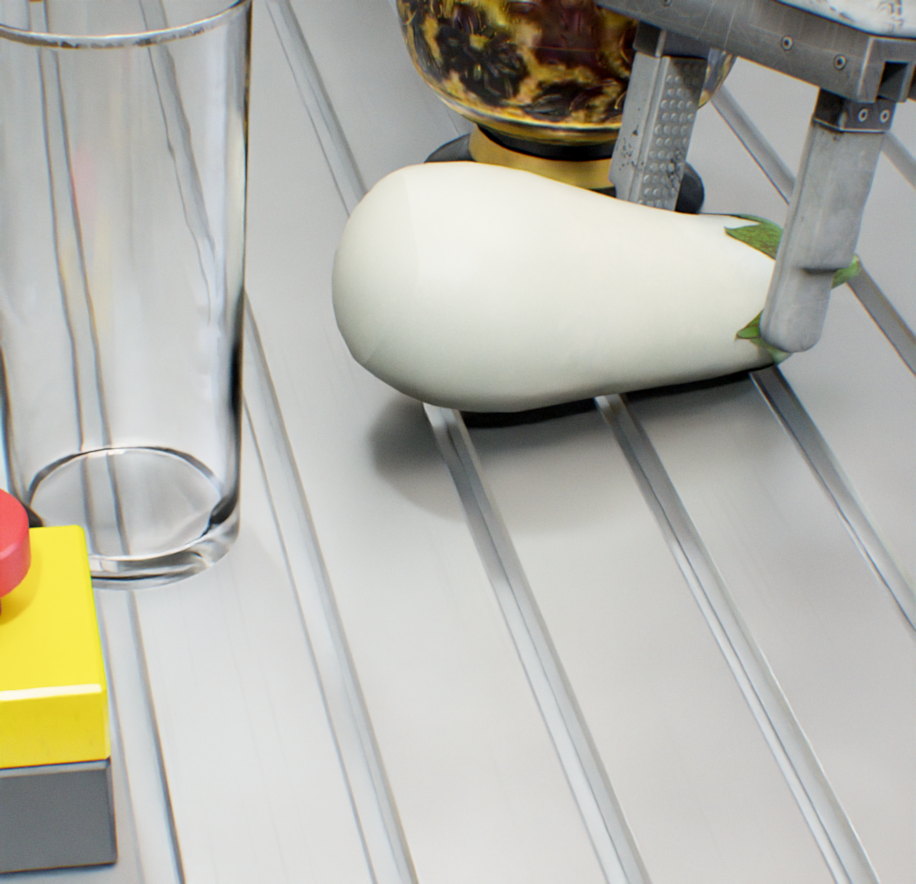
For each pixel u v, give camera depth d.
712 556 0.677
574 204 0.712
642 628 0.646
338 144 0.926
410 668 0.628
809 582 0.667
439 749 0.599
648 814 0.579
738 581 0.666
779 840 0.571
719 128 0.935
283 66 0.975
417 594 0.657
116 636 0.655
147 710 0.615
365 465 0.713
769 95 0.966
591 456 0.721
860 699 0.621
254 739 0.600
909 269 0.836
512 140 0.847
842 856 0.579
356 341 0.706
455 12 0.797
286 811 0.576
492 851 0.566
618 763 0.596
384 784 0.588
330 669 0.646
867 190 0.717
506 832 0.572
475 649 0.636
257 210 0.859
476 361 0.694
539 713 0.613
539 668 0.649
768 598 0.660
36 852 0.549
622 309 0.710
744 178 0.896
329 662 0.649
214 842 0.565
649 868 0.561
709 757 0.598
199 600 0.651
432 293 0.686
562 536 0.684
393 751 0.597
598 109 0.802
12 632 0.544
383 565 0.668
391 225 0.694
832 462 0.725
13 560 0.532
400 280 0.688
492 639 0.640
